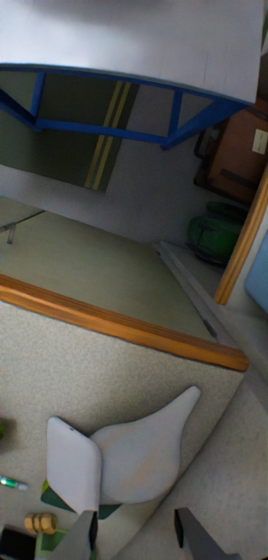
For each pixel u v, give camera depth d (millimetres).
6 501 379
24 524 398
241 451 291
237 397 341
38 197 1123
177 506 353
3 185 1102
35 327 309
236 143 957
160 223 1176
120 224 1167
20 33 354
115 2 351
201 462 352
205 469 337
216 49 377
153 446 281
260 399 307
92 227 1012
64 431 302
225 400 347
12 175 1096
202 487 324
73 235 777
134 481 262
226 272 553
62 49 366
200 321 490
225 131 946
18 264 437
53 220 881
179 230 1186
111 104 1052
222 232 870
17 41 357
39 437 345
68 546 126
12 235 510
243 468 274
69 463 288
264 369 362
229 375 338
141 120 1078
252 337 439
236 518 242
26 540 380
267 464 245
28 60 367
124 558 406
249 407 312
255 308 562
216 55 380
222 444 329
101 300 425
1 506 383
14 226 497
